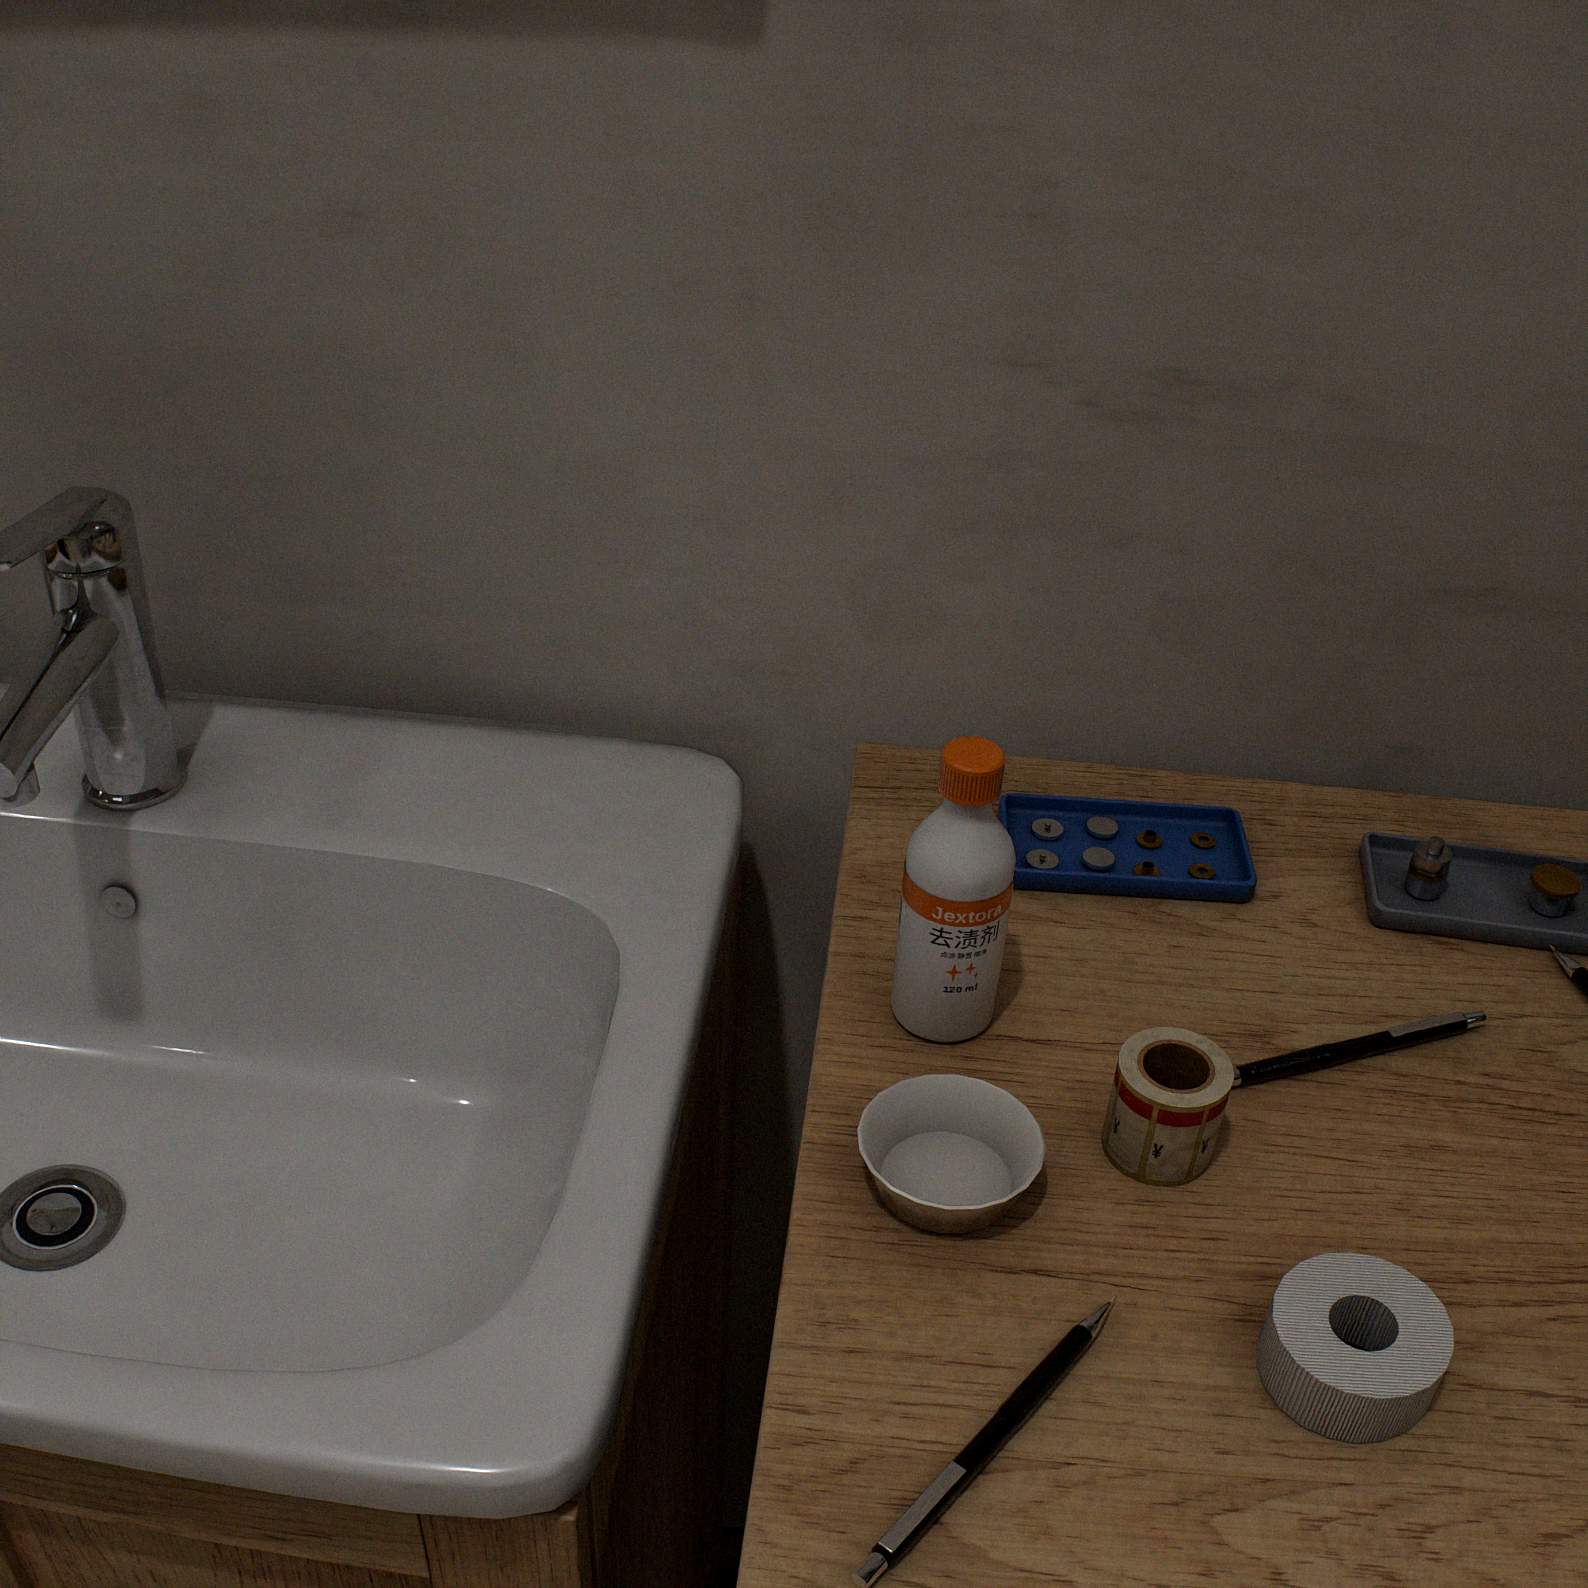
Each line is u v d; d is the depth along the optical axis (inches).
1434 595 32.25
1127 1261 23.91
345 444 32.88
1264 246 28.86
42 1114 32.99
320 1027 33.74
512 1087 33.11
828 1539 20.17
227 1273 30.15
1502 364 29.51
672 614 34.31
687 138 28.88
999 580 33.12
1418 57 26.70
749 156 28.95
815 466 32.17
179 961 33.47
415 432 32.59
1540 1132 26.17
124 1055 34.01
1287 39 26.82
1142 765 35.16
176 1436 21.31
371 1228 31.11
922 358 30.73
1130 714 34.50
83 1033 34.16
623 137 28.97
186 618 35.55
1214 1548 20.16
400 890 31.99
